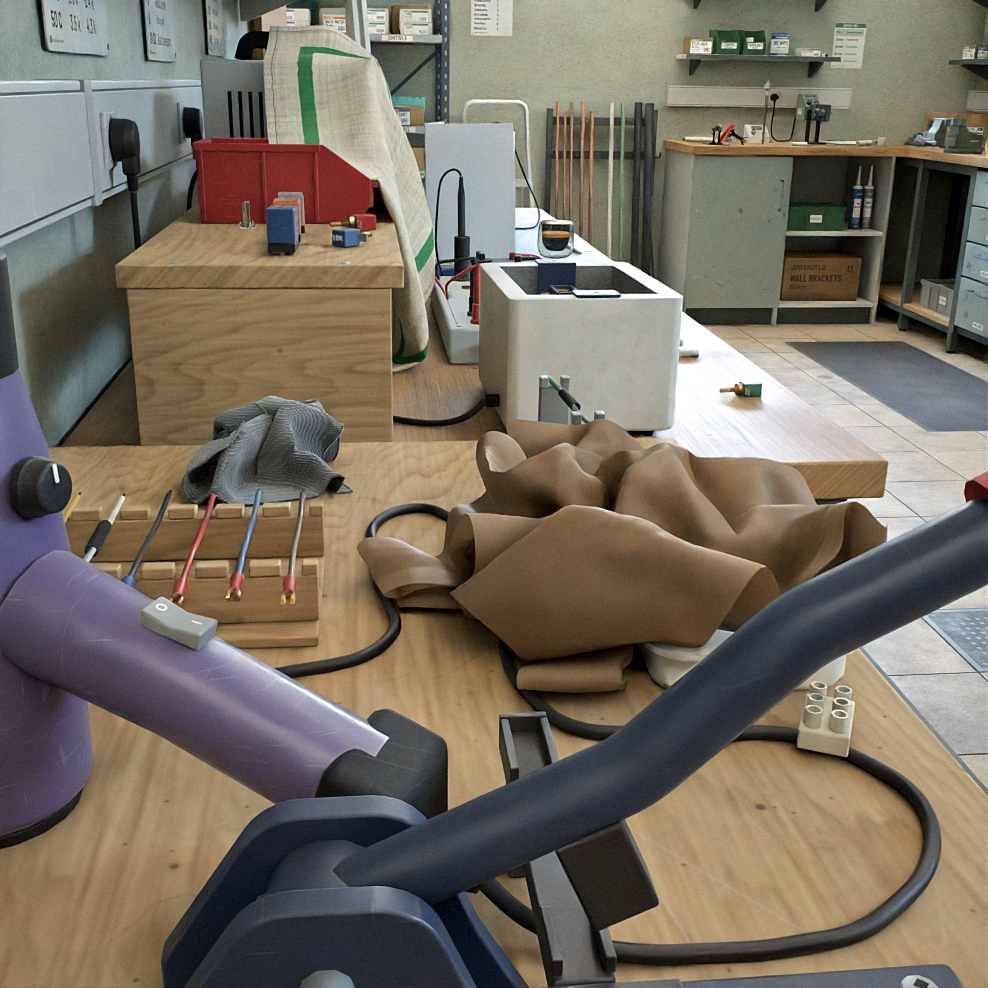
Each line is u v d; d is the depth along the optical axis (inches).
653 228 244.45
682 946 13.84
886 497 135.39
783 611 9.33
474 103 220.86
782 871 15.56
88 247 43.64
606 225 243.17
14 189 29.37
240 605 21.70
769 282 227.54
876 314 244.73
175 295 34.44
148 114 47.94
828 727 18.12
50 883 15.08
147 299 34.39
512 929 14.41
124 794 16.98
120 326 49.01
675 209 232.07
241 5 98.20
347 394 36.02
